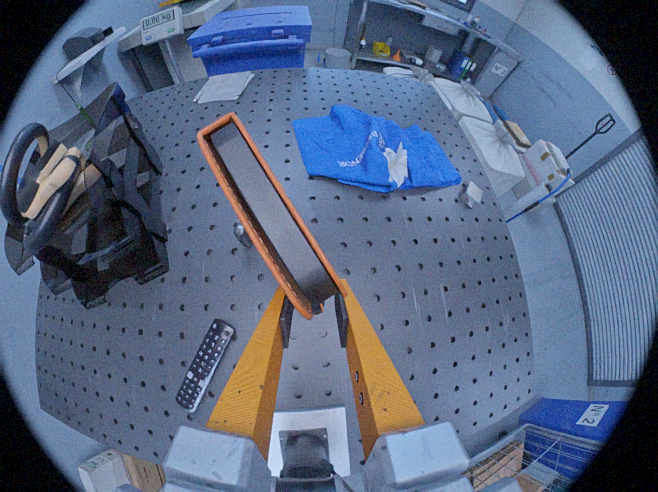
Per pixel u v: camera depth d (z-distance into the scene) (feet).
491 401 1.002
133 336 0.974
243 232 1.053
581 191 4.069
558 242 4.828
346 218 1.346
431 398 1.015
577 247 4.490
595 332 3.406
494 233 1.436
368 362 0.171
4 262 0.797
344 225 1.329
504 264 1.353
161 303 1.068
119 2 1.313
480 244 1.385
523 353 1.124
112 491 0.981
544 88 4.365
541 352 3.565
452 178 1.471
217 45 1.781
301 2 4.853
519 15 3.488
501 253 1.382
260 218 0.198
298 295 0.228
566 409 2.098
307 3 4.914
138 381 0.886
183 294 1.103
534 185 4.308
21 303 1.006
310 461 0.624
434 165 1.451
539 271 4.340
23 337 0.928
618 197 2.620
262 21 1.751
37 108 0.918
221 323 1.017
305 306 0.226
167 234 1.210
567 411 2.020
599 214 3.463
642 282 1.829
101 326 0.951
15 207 0.335
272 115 1.629
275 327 0.219
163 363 0.980
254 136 1.528
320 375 1.034
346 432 0.887
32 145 1.040
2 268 0.761
